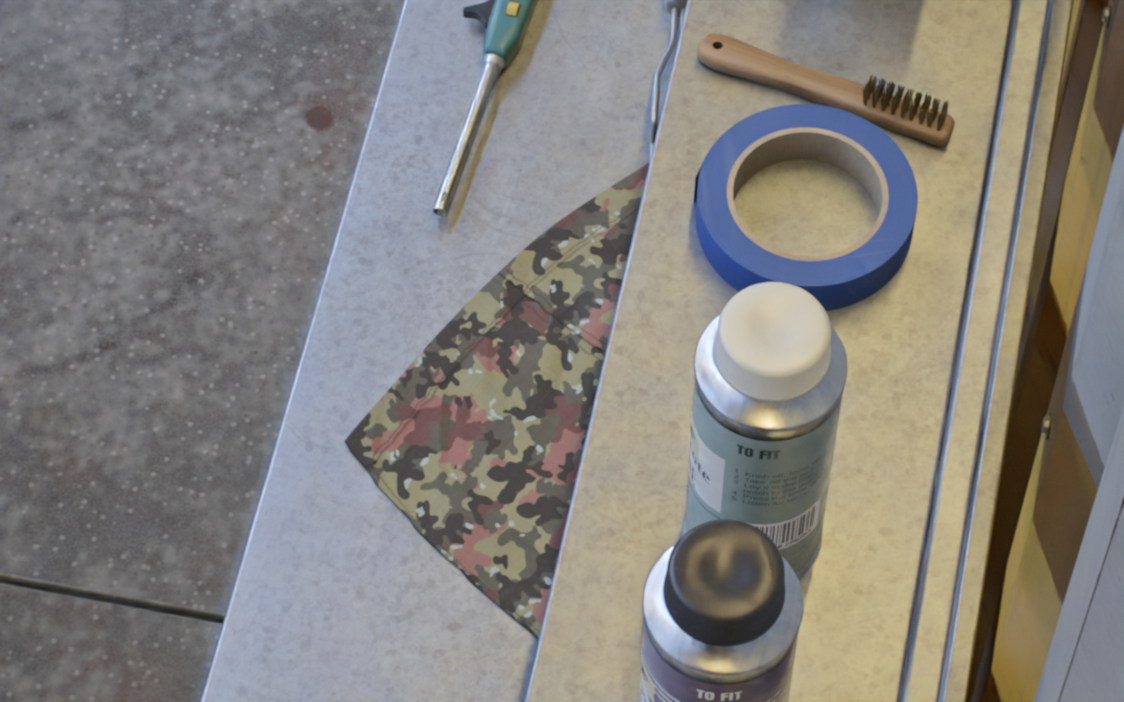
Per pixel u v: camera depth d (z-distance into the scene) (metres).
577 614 1.491
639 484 1.527
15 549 2.868
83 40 3.162
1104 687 1.156
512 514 1.933
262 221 3.056
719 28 1.669
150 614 2.837
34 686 2.799
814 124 1.608
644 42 2.122
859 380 1.560
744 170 1.607
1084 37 2.191
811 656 1.482
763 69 1.642
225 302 3.008
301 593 1.905
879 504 1.525
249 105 3.126
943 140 1.626
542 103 2.095
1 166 3.082
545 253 2.031
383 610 1.901
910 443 1.542
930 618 1.449
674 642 1.303
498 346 1.995
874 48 1.665
